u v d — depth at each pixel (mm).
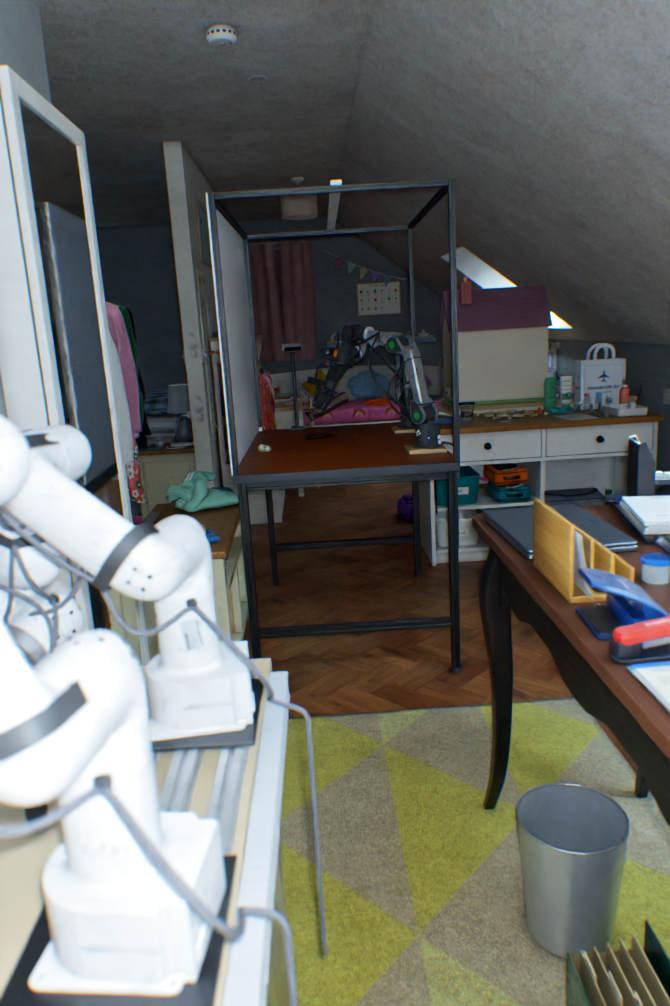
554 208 3215
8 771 476
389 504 5333
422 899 1672
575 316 4733
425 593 3558
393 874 1753
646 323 3901
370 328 2885
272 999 1377
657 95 1969
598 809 1584
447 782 2088
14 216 1452
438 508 3887
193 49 2838
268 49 2883
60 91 3226
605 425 3807
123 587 862
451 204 2361
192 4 2449
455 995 1430
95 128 3824
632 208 2712
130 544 846
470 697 2560
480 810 1962
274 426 5133
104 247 7249
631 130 2216
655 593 1211
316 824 1068
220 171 5025
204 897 634
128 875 609
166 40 2736
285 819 1972
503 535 1557
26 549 978
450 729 2356
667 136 2121
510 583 1625
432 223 4884
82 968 601
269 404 4895
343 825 1934
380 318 7507
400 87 3065
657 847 1789
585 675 1190
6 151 1425
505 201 3543
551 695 2542
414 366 2737
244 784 924
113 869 603
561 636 1298
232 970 660
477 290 4292
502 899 1658
